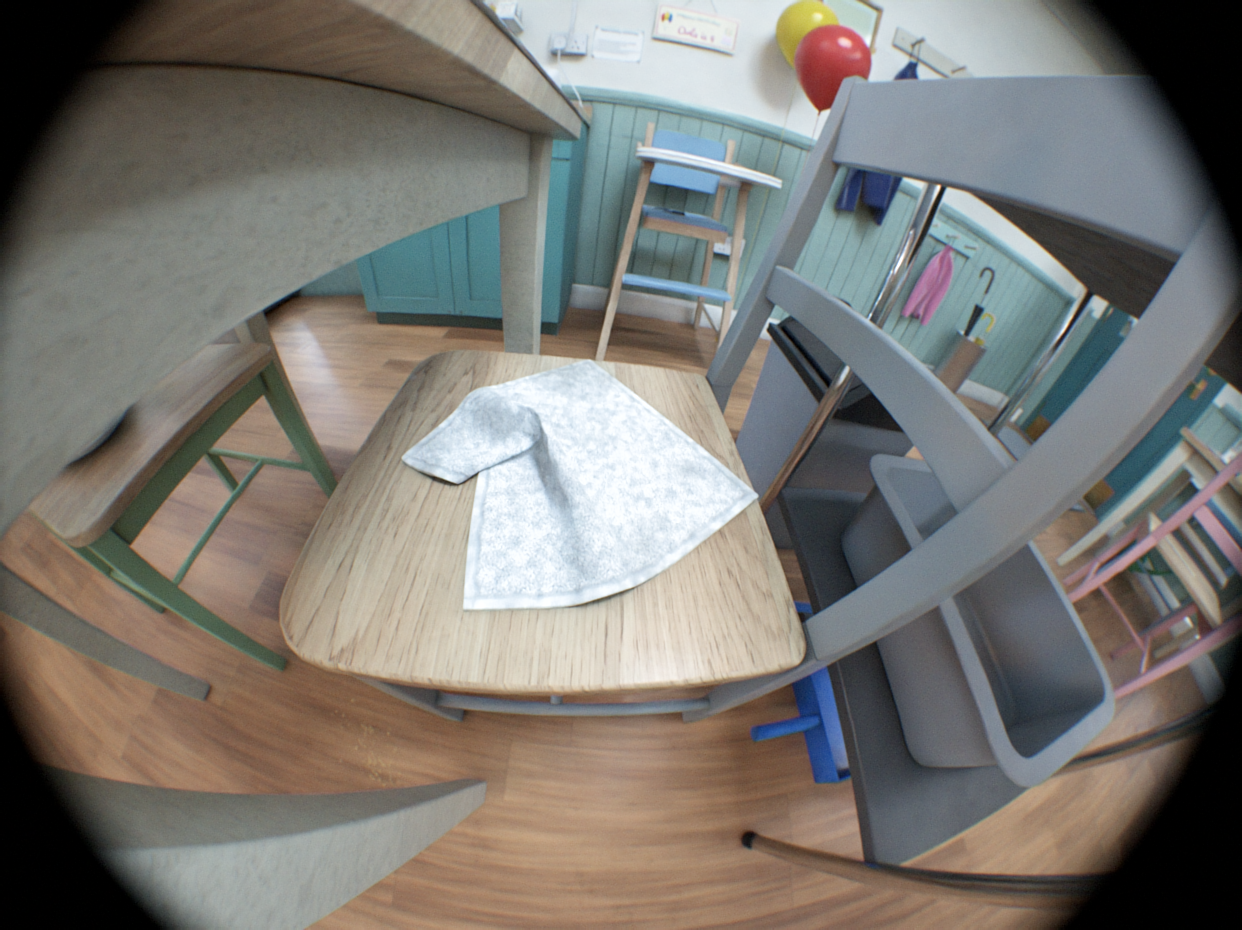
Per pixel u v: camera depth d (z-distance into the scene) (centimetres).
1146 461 83.4
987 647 33.6
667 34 88.0
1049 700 21.9
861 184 118.5
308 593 18.9
